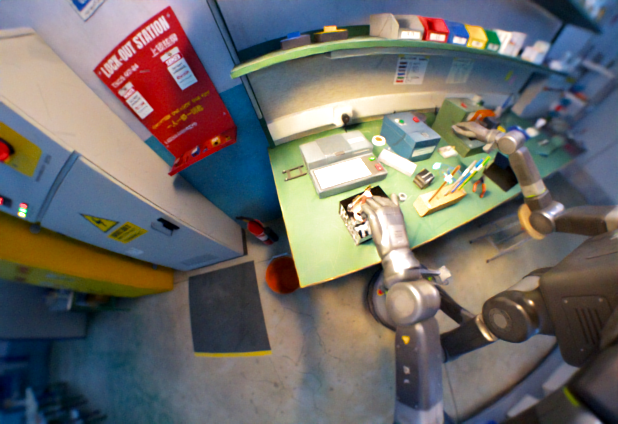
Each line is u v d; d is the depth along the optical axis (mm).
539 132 448
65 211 350
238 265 1450
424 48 279
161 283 1334
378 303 861
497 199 400
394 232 247
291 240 537
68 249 546
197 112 536
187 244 951
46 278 457
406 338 162
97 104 291
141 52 254
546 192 188
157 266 1359
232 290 1349
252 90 499
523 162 222
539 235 448
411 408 107
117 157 400
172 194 710
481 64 381
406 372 139
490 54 218
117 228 585
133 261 1089
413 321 159
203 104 516
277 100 571
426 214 455
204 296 1372
